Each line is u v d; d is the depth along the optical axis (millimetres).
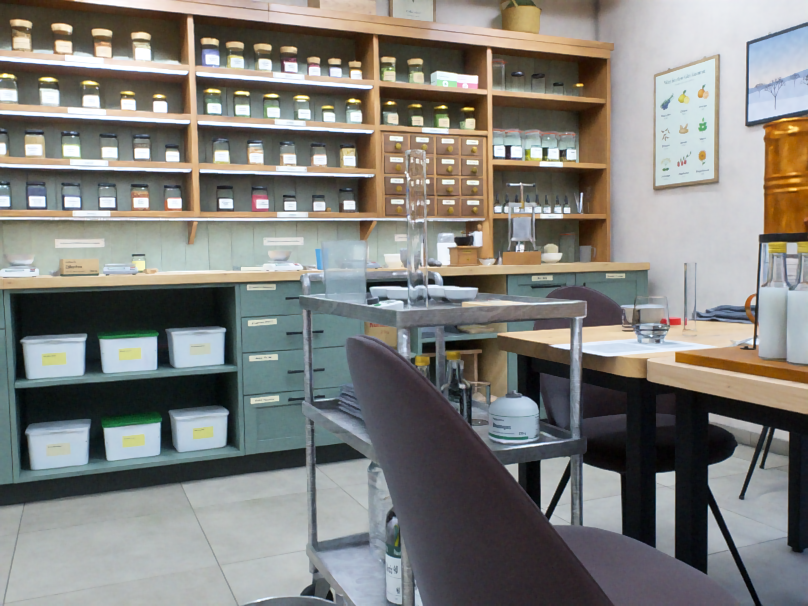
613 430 2051
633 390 1572
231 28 3768
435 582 1025
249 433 3318
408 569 1410
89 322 3575
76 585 2254
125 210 3616
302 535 2624
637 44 4327
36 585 2259
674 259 4131
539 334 1964
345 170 3765
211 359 3341
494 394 3971
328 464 3515
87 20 3507
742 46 3658
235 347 3311
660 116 4162
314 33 3904
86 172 3539
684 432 1444
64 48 3256
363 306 1530
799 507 2380
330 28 3662
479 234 4164
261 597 2150
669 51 4100
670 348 1633
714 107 3810
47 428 3119
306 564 2376
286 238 3932
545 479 3222
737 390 1263
